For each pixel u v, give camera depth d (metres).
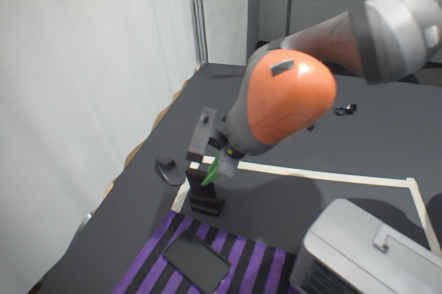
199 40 1.157
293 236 0.552
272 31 3.318
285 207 0.616
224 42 1.895
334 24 0.369
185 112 0.912
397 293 0.275
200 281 0.454
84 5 0.495
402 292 0.275
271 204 0.622
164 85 0.895
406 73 0.341
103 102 0.594
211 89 1.052
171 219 0.561
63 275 0.438
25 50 0.379
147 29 0.747
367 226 0.353
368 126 0.904
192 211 0.588
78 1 0.479
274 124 0.352
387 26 0.307
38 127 0.409
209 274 0.466
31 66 0.393
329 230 0.341
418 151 0.803
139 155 0.723
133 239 0.515
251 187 0.662
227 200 0.623
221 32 1.791
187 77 1.104
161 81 0.872
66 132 0.479
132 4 0.664
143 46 0.747
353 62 0.363
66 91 0.470
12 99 0.361
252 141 0.385
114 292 0.423
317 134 0.856
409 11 0.303
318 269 0.325
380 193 0.661
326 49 0.402
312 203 0.630
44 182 0.435
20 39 0.369
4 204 0.354
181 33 0.988
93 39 0.535
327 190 0.666
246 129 0.377
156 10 0.796
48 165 0.440
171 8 0.893
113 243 0.502
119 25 0.608
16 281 0.386
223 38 1.857
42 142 0.421
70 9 0.463
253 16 2.849
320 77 0.328
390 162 0.759
